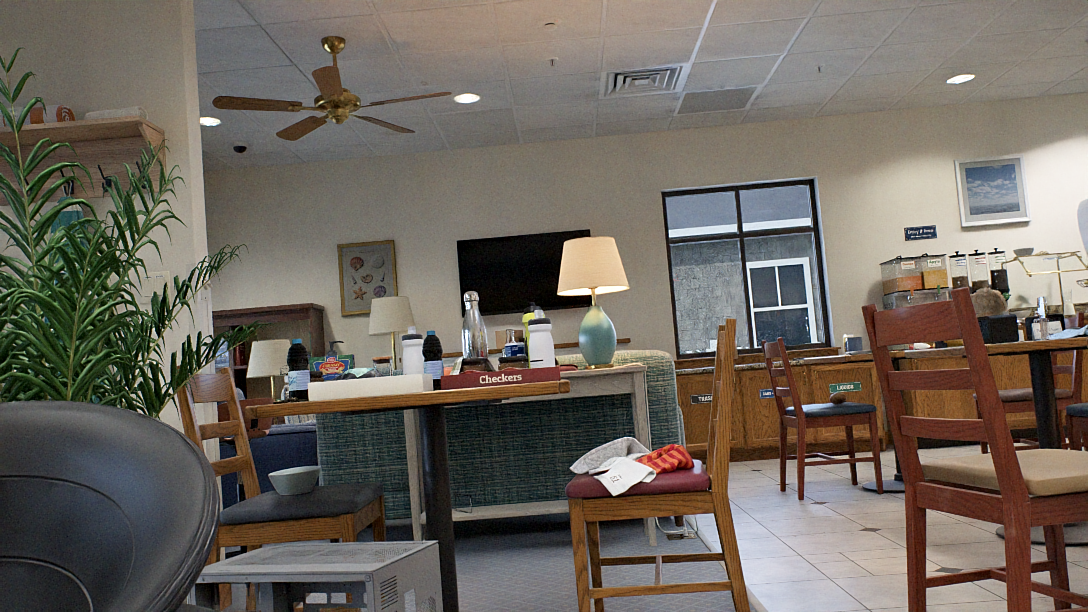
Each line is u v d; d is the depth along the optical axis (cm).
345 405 219.2
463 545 426.3
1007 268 737.1
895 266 740.2
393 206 757.4
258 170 763.3
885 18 540.6
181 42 345.5
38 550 120.1
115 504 116.6
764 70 618.2
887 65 629.8
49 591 117.5
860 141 748.3
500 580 344.8
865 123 749.2
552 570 355.0
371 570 164.9
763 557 347.7
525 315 282.6
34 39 347.5
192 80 351.2
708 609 280.2
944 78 671.9
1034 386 348.7
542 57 557.7
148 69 345.2
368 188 759.1
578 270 397.9
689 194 761.1
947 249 739.8
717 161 751.0
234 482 478.3
